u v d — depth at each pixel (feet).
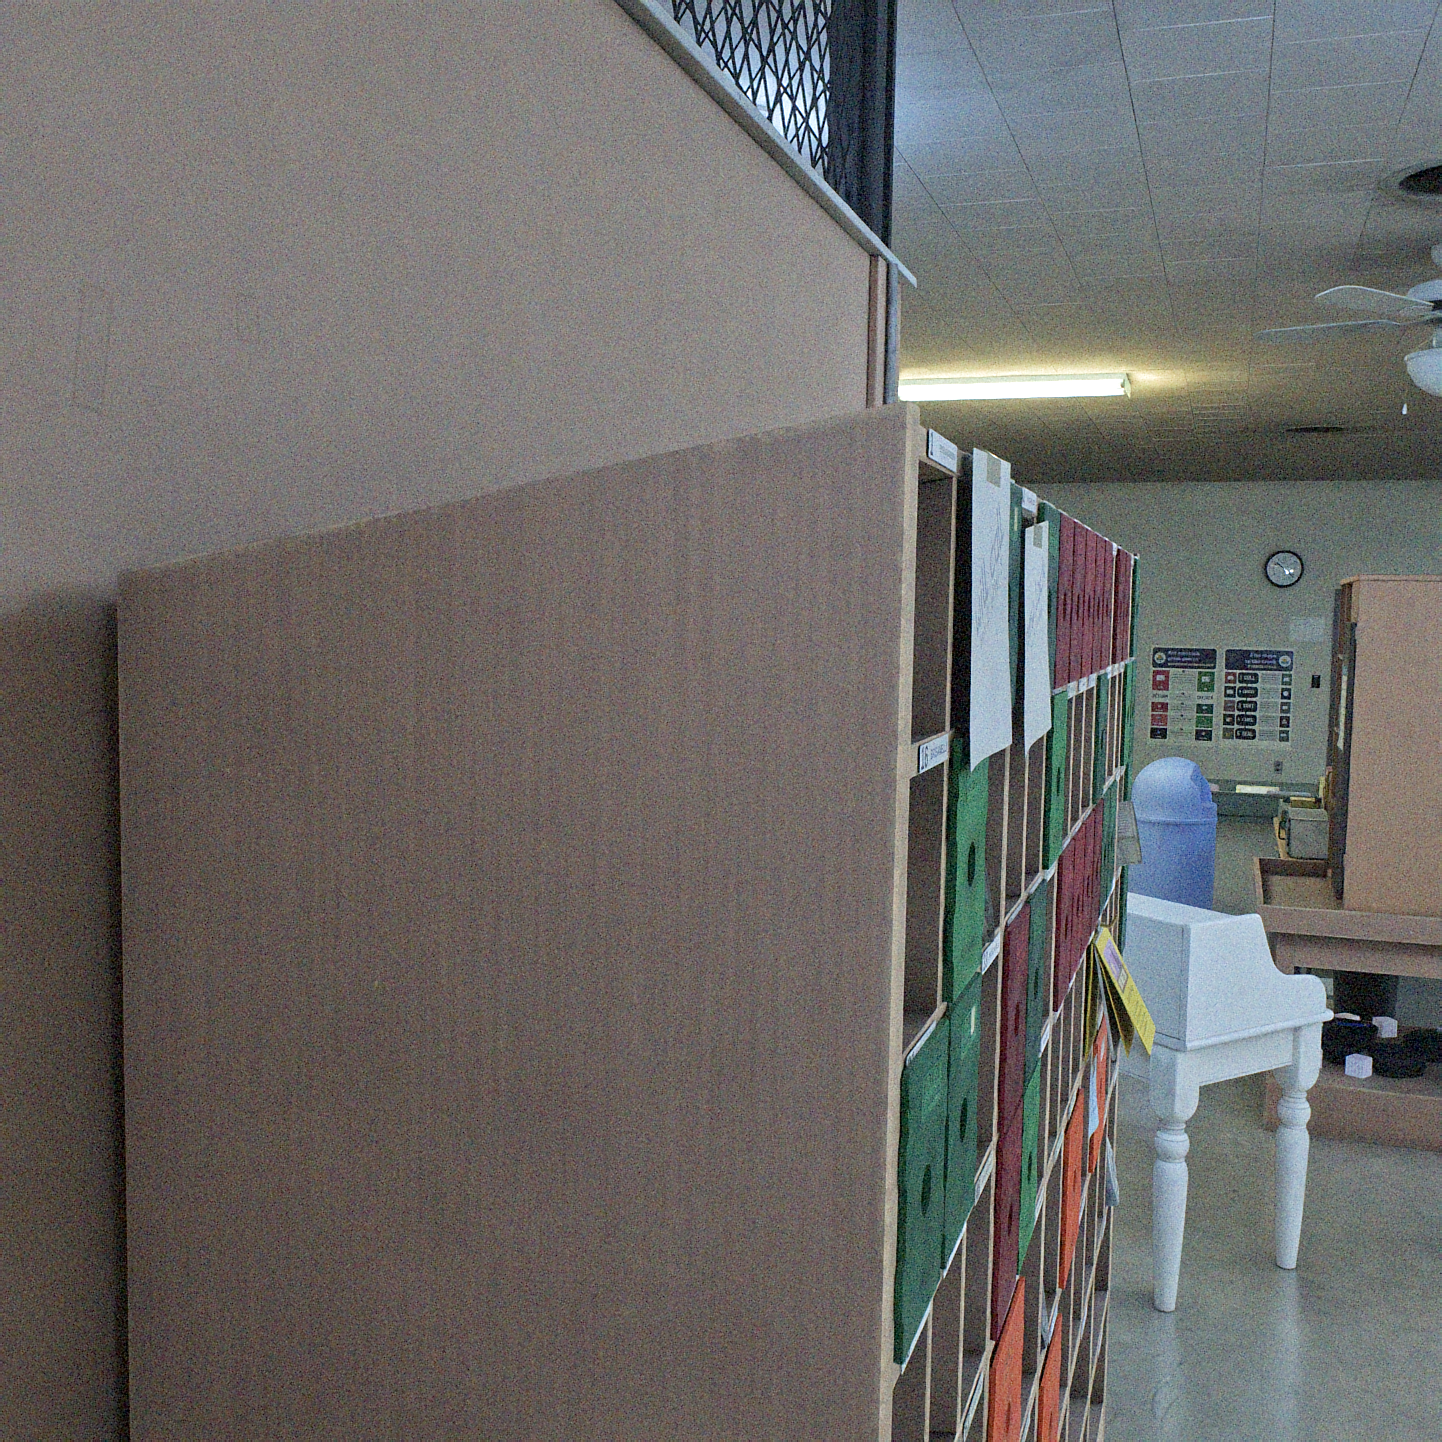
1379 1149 16.986
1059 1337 4.334
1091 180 13.492
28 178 2.192
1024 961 3.160
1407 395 26.103
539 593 2.075
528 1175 2.146
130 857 2.333
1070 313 19.488
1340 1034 18.638
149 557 2.471
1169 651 44.420
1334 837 18.187
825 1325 2.016
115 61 2.349
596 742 2.063
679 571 2.006
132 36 2.382
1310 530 42.936
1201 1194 15.571
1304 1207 15.277
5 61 2.143
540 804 2.097
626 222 4.302
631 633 2.035
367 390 3.066
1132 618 6.227
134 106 2.393
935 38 10.209
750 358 5.437
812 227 6.134
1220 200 14.064
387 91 3.089
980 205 14.382
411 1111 2.201
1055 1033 4.175
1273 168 13.020
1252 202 14.114
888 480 1.906
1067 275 17.305
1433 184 13.544
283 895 2.246
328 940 2.226
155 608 2.284
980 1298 2.963
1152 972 12.795
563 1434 2.158
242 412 2.685
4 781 2.198
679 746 2.024
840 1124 1.989
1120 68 10.702
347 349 2.991
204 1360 2.356
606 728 2.057
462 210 3.404
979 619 2.344
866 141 7.089
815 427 1.932
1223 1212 15.112
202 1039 2.313
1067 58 10.532
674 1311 2.087
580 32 3.956
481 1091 2.161
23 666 2.223
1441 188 13.597
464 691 2.123
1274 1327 12.686
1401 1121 17.054
